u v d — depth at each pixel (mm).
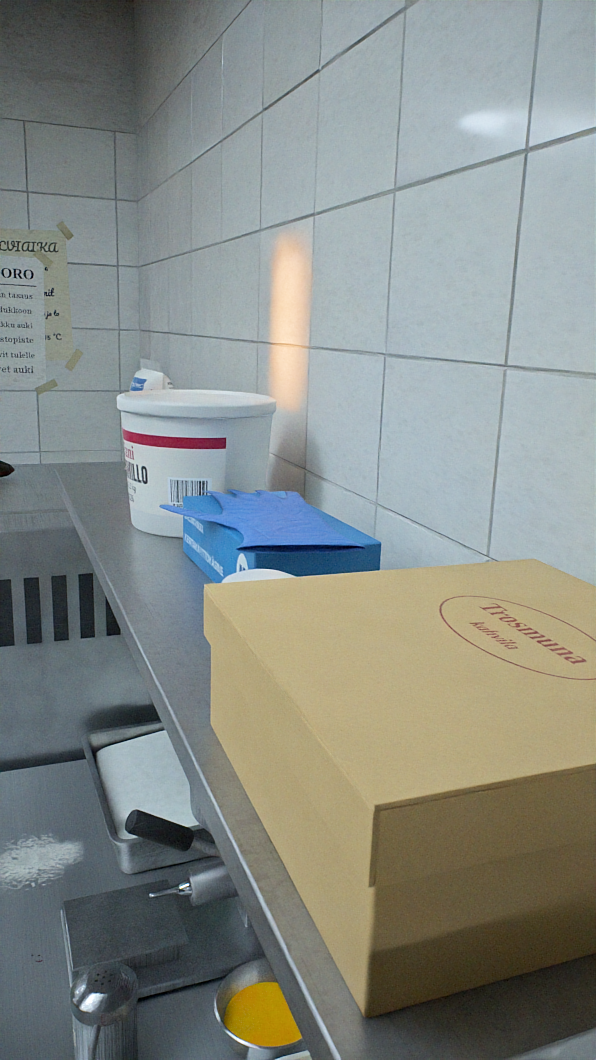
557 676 355
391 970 280
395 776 272
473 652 379
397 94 732
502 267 600
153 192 1746
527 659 373
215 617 442
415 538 749
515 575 502
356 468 861
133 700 1487
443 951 286
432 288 695
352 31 809
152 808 1247
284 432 1063
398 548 782
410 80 709
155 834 862
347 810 276
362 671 354
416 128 704
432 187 685
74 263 1912
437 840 268
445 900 280
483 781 271
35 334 1913
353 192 828
